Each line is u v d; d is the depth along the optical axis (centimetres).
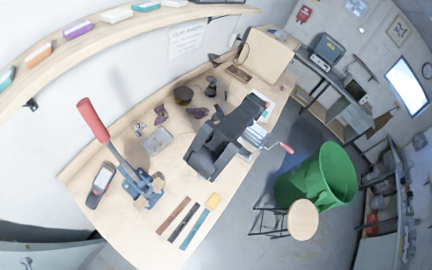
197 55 85.4
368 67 164.6
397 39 95.7
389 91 156.3
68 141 41.9
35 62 11.7
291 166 196.6
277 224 151.8
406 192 118.5
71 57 14.9
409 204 104.1
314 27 185.3
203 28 69.9
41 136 29.2
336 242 152.4
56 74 14.0
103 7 25.0
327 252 142.8
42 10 10.8
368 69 161.7
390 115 172.1
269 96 109.5
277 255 133.1
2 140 14.5
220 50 104.6
